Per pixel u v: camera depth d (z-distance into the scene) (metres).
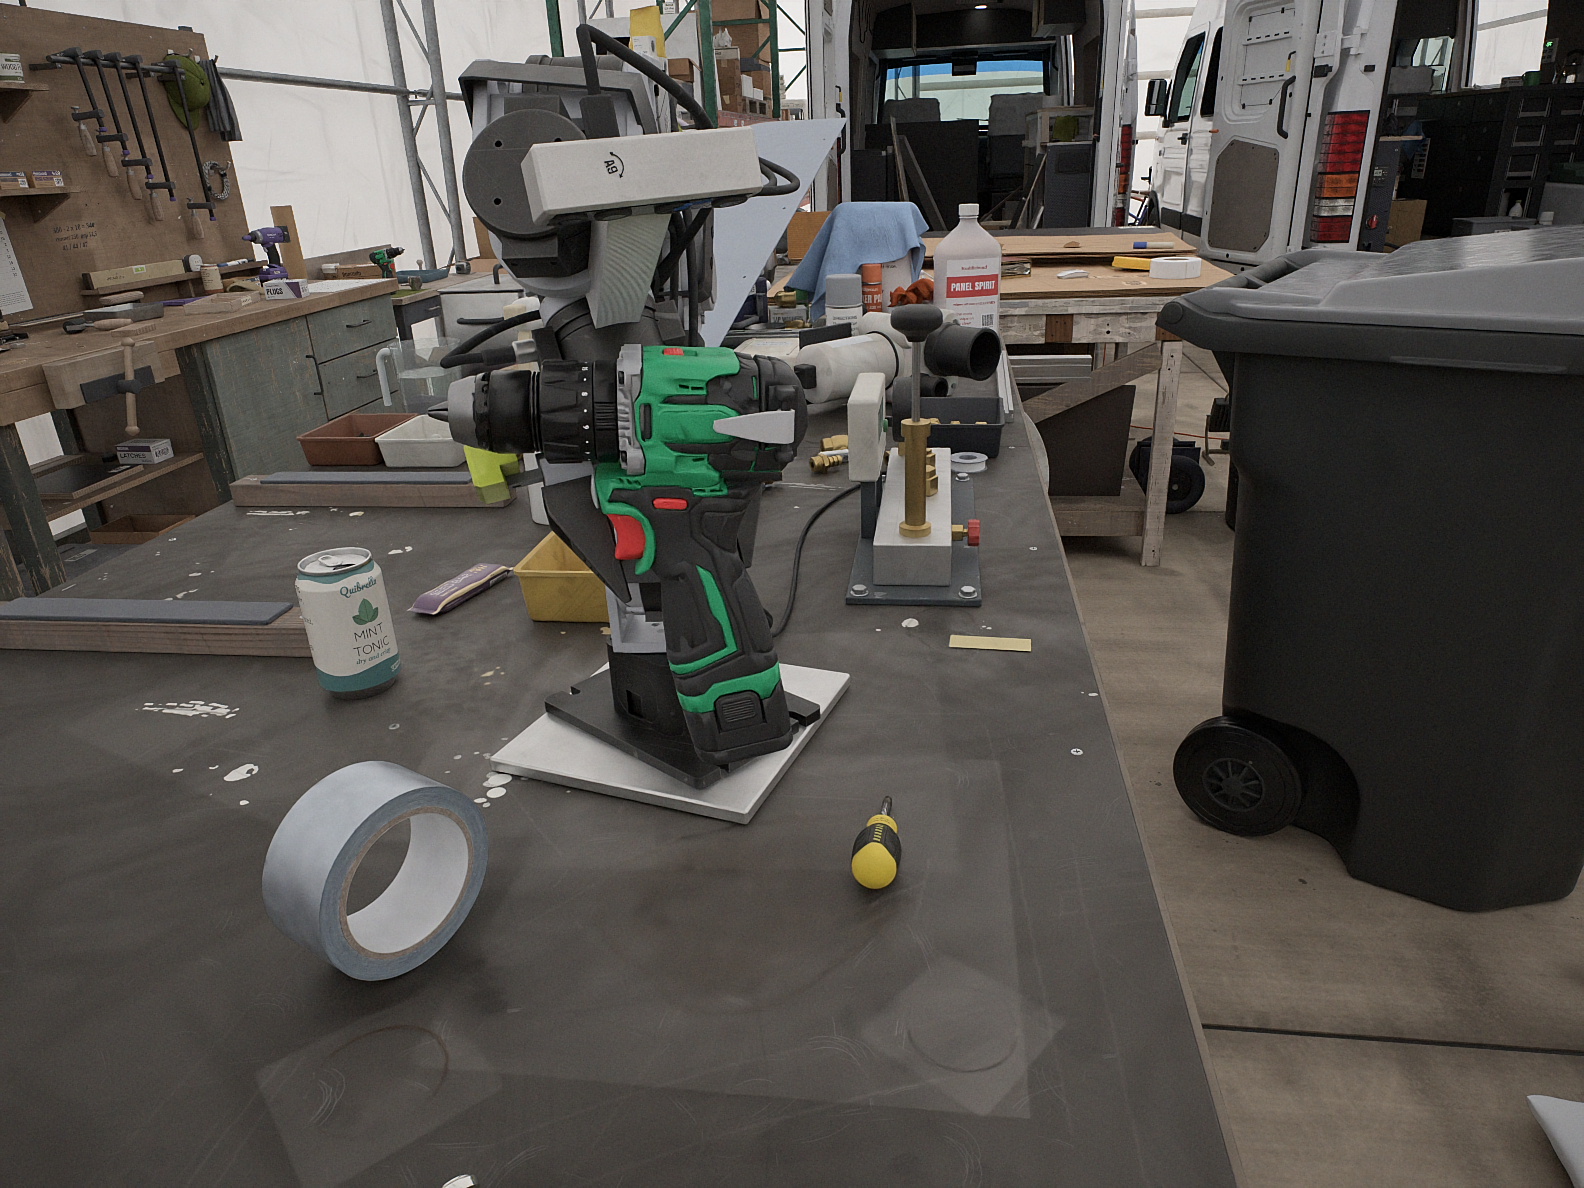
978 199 11.181
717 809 0.682
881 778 0.725
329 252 5.694
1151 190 10.120
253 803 0.728
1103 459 3.467
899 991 0.541
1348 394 1.668
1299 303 1.666
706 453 0.441
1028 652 0.896
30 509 2.727
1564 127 6.246
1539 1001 1.697
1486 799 1.781
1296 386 1.709
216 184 4.250
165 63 3.859
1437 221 7.077
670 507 0.452
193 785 0.752
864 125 8.812
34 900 0.639
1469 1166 1.433
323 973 0.570
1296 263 2.251
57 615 0.966
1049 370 2.567
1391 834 1.904
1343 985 1.745
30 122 3.384
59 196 3.358
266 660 0.942
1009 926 0.583
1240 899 1.951
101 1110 0.492
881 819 0.646
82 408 3.474
